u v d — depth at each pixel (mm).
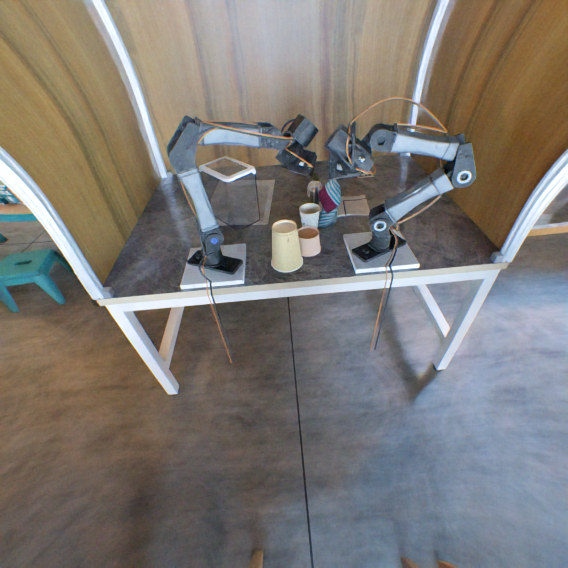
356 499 1106
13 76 795
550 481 1149
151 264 1094
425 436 1254
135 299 987
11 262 1931
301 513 1085
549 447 1215
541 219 2136
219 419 1376
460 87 1144
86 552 1092
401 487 1122
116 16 1236
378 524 1049
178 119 1488
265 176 1583
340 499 1110
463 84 1127
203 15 1226
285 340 1671
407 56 1357
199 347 1678
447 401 1357
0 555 1150
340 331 1692
